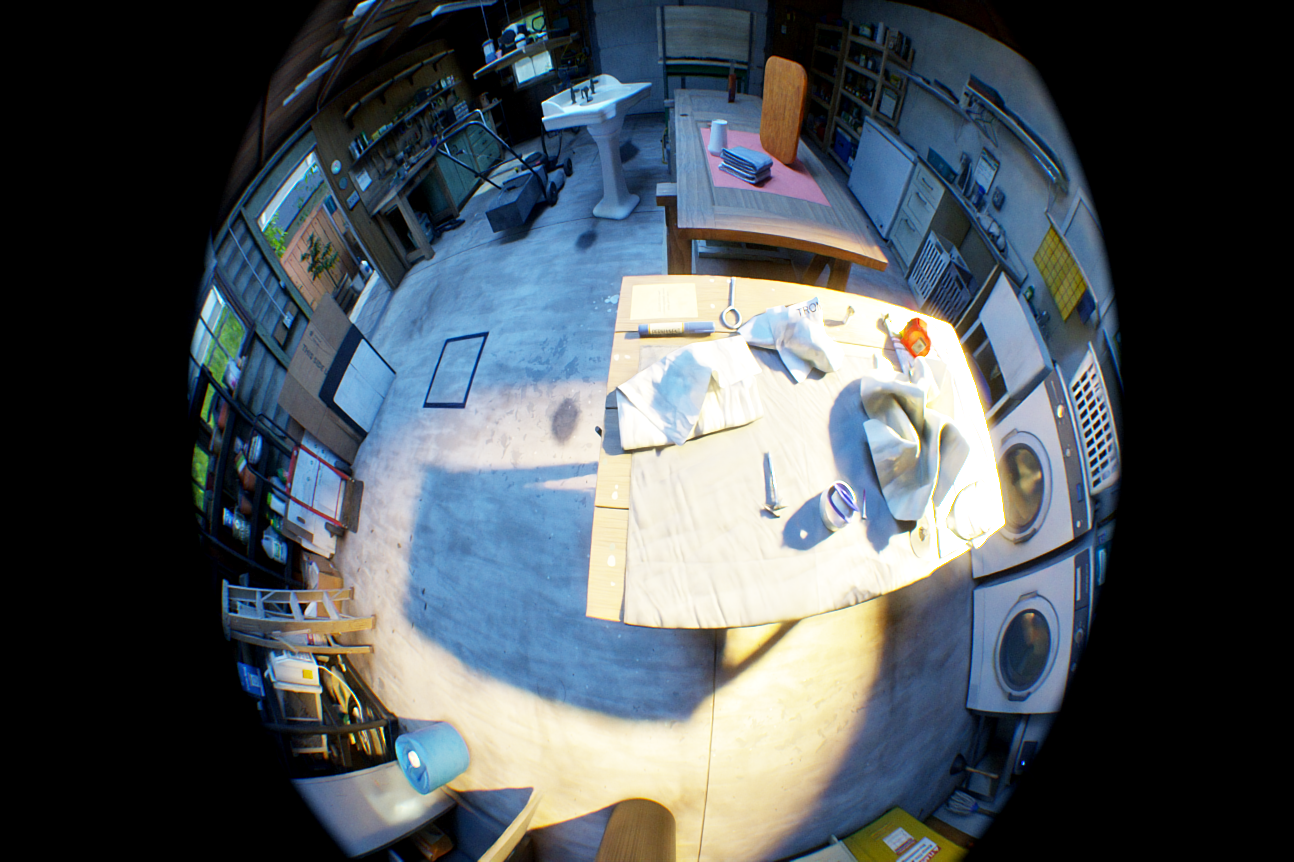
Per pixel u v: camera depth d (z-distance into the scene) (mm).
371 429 1431
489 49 1115
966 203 763
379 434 1403
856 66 1438
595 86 1490
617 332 481
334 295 2099
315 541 816
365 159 1189
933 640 675
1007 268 547
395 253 2093
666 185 878
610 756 724
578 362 1460
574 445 1275
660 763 707
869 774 475
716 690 828
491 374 1487
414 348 1701
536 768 673
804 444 374
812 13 1592
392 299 2142
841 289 1001
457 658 866
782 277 1276
